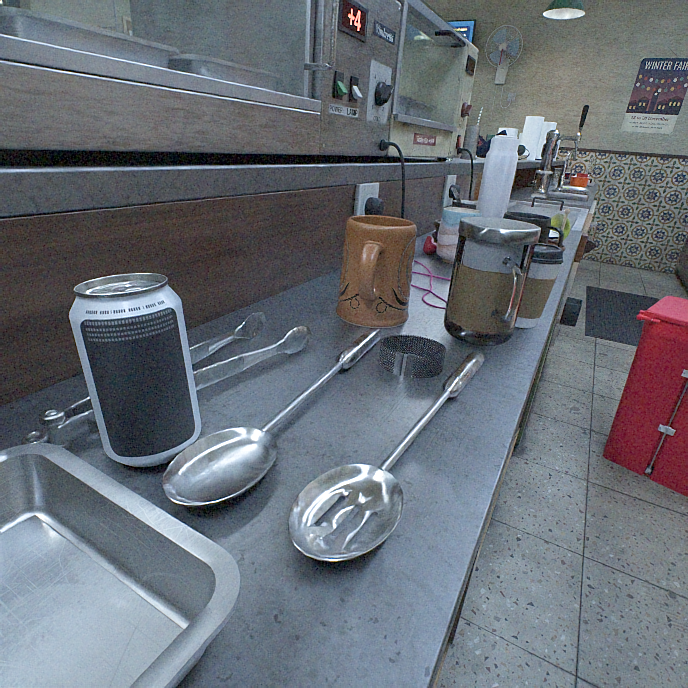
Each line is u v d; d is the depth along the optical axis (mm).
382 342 484
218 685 193
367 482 307
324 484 298
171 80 431
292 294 675
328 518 277
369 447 350
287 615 223
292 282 699
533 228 496
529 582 1293
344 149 745
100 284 298
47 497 264
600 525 1514
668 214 4962
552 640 1142
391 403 412
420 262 919
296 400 381
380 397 420
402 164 855
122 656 197
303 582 240
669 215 4961
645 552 1423
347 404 405
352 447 349
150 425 288
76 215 379
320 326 568
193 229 495
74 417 319
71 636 203
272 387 423
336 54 657
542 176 2794
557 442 1936
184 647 168
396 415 394
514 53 5000
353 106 735
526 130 3170
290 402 379
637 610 1236
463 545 270
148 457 295
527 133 3168
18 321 360
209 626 175
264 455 325
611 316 3551
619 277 4777
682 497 1671
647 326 1630
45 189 352
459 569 254
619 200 5133
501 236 481
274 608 226
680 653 1135
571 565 1357
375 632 218
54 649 197
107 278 301
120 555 237
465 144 1795
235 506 285
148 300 271
